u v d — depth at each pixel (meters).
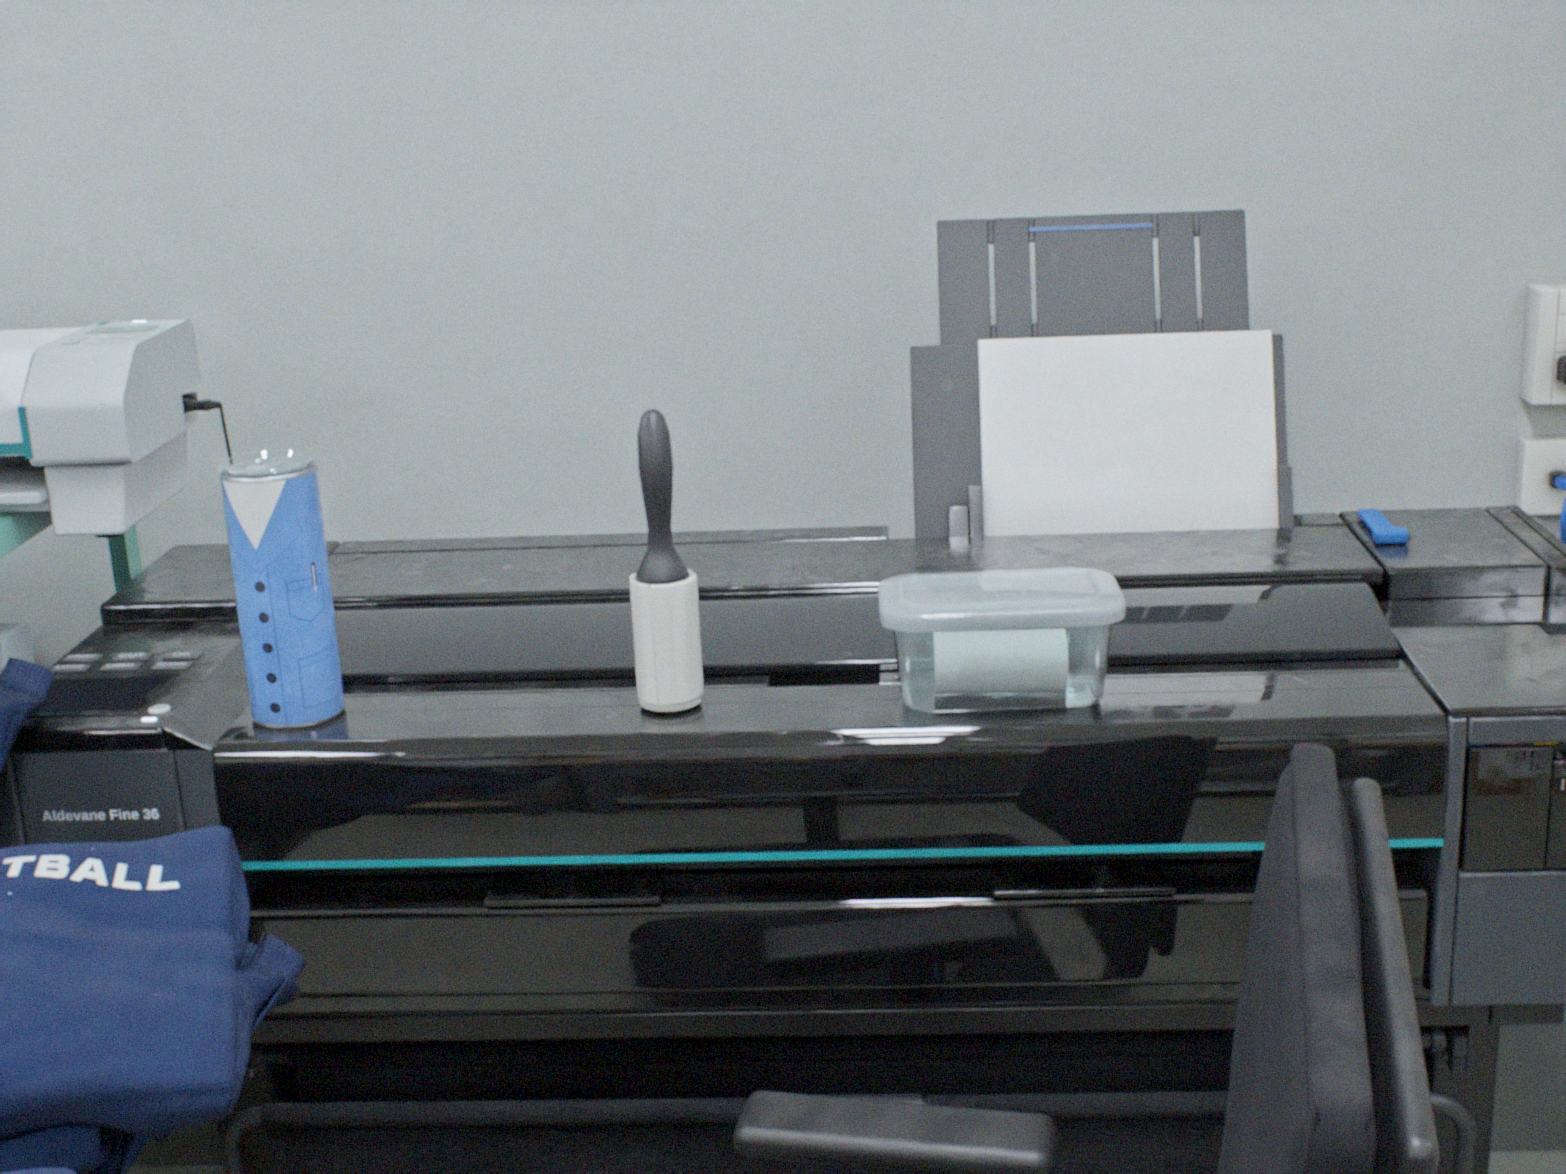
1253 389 1.873
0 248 2.057
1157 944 1.523
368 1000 1.583
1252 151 1.970
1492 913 1.496
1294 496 2.073
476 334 2.061
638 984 1.554
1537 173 1.963
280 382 2.086
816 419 2.072
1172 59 1.947
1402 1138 0.811
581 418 2.083
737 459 2.088
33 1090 1.089
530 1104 1.612
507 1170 1.634
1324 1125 0.798
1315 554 1.747
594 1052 1.685
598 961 1.549
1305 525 1.848
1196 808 1.479
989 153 1.982
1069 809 1.484
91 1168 1.132
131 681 1.601
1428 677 1.515
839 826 1.497
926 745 1.477
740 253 2.023
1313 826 1.054
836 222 2.009
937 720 1.491
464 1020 1.612
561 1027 1.610
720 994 1.566
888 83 1.966
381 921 1.548
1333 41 1.934
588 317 2.050
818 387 2.061
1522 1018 1.568
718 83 1.974
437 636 1.676
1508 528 1.804
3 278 2.066
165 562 1.884
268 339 2.073
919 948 1.533
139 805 1.521
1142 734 1.468
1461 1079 1.755
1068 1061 1.676
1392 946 0.965
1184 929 1.518
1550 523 2.069
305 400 2.091
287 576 1.496
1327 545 1.772
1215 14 1.932
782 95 1.974
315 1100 1.721
